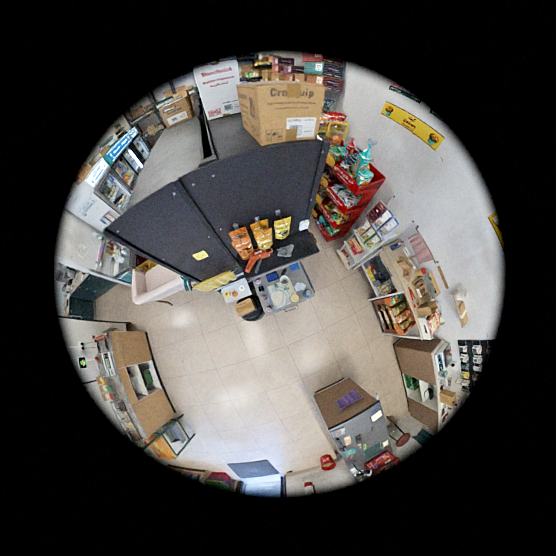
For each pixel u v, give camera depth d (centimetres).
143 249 49.8
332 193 162.9
